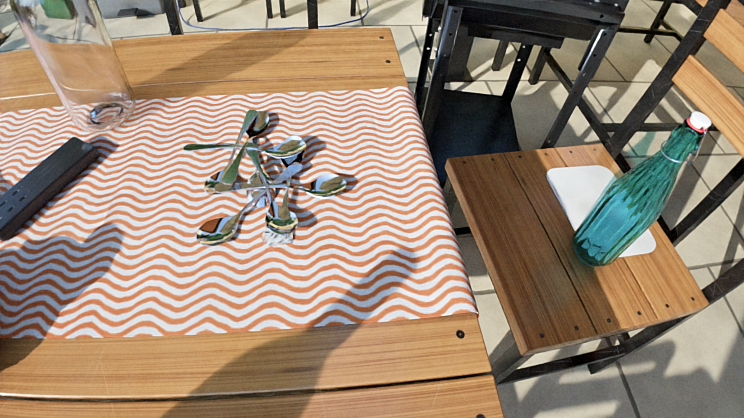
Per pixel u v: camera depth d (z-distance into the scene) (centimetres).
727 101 60.2
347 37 61.6
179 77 54.2
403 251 37.7
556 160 84.4
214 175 42.5
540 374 82.4
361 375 30.8
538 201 77.1
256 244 37.7
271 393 30.2
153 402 28.9
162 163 44.0
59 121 48.1
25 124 47.7
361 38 61.5
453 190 87.9
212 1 219.3
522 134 156.3
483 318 108.9
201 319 33.1
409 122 48.7
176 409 28.7
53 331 31.6
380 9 216.8
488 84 176.3
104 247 37.0
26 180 39.7
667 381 97.5
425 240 38.4
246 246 37.6
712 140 160.3
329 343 32.3
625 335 87.6
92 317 32.7
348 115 49.8
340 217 40.1
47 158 41.8
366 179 43.3
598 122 136.2
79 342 31.4
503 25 88.1
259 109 50.1
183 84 53.1
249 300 34.3
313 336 32.6
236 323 33.0
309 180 43.0
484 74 181.0
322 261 36.9
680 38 185.9
